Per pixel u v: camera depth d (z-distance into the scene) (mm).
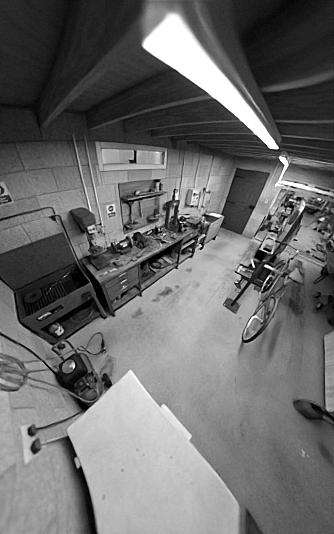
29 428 505
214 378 1488
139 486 491
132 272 1890
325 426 1065
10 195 992
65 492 473
